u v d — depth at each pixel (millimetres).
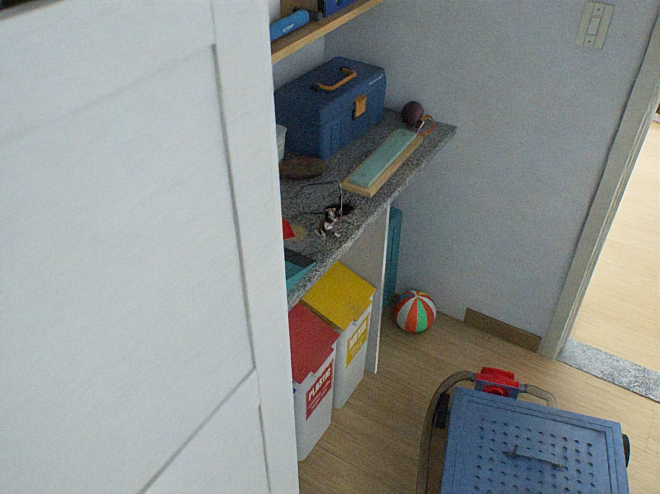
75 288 549
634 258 2831
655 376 2282
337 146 1856
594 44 1643
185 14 542
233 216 730
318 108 1715
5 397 523
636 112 1676
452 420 1915
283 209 1634
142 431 720
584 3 1608
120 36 490
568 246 2040
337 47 2100
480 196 2119
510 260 2203
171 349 713
